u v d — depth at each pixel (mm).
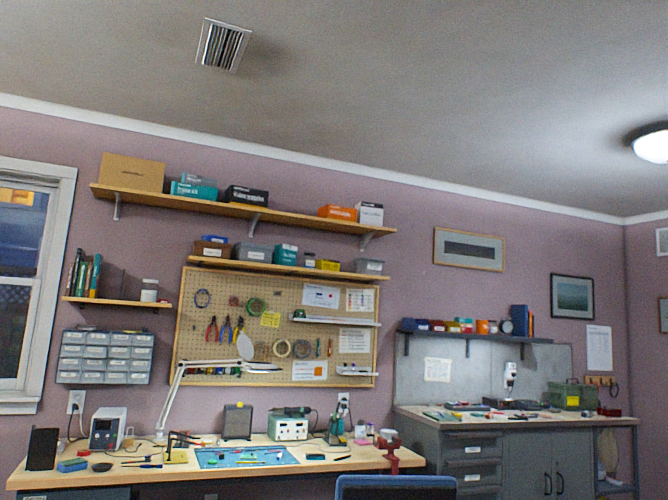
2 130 2394
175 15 1662
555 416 2958
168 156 2688
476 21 1588
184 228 2670
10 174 2434
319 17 1621
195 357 2581
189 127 2658
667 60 1737
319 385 2819
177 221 2660
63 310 2393
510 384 3330
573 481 2842
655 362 3663
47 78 2189
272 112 2394
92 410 2385
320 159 3007
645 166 2797
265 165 2900
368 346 2978
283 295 2813
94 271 2308
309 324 2851
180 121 2583
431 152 2797
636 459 3061
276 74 2019
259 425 2686
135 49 1896
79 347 2262
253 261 2616
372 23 1635
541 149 2644
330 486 2796
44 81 2221
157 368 2524
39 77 2184
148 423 2473
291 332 2802
